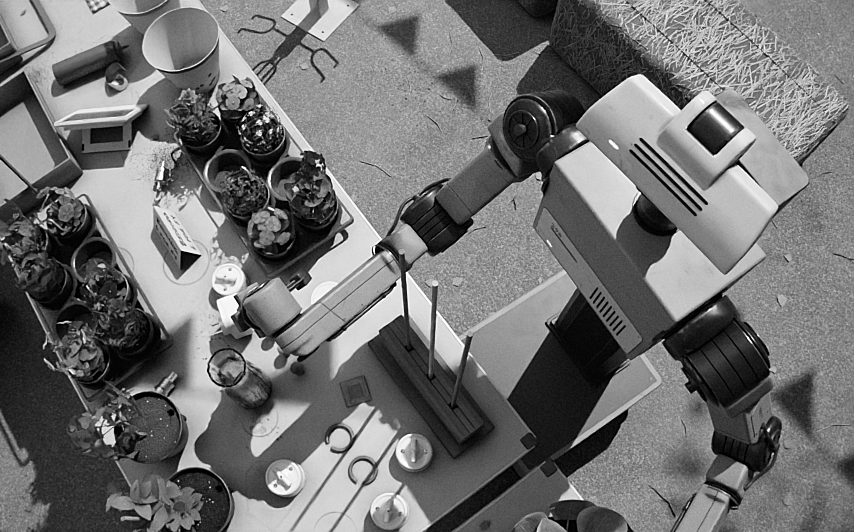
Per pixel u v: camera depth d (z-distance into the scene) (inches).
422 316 57.20
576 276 41.56
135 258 58.49
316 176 51.58
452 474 53.11
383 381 55.42
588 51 90.77
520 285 87.17
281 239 54.01
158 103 63.59
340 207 58.28
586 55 91.93
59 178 59.34
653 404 82.45
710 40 83.68
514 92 96.32
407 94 95.96
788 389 83.09
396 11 100.71
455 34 99.44
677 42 83.51
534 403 72.82
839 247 89.49
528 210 90.49
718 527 41.11
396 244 44.61
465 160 92.72
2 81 64.56
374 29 99.58
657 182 28.80
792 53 83.65
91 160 61.58
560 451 71.23
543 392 73.21
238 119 59.75
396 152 92.98
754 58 83.08
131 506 40.20
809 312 86.42
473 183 42.32
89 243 57.13
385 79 96.74
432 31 99.57
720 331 34.43
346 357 56.01
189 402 54.56
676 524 41.27
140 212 59.91
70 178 60.35
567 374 73.87
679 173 28.22
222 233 59.34
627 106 28.88
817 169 93.36
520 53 98.51
